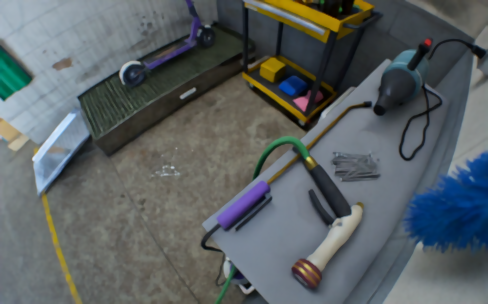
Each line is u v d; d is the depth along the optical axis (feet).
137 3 5.041
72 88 5.330
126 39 5.609
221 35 6.771
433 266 0.609
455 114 1.451
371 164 1.367
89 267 3.665
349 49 4.317
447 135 1.364
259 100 5.987
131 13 5.138
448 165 1.054
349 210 1.150
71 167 4.994
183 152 5.142
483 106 1.006
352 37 4.054
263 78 5.828
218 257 3.855
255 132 5.393
